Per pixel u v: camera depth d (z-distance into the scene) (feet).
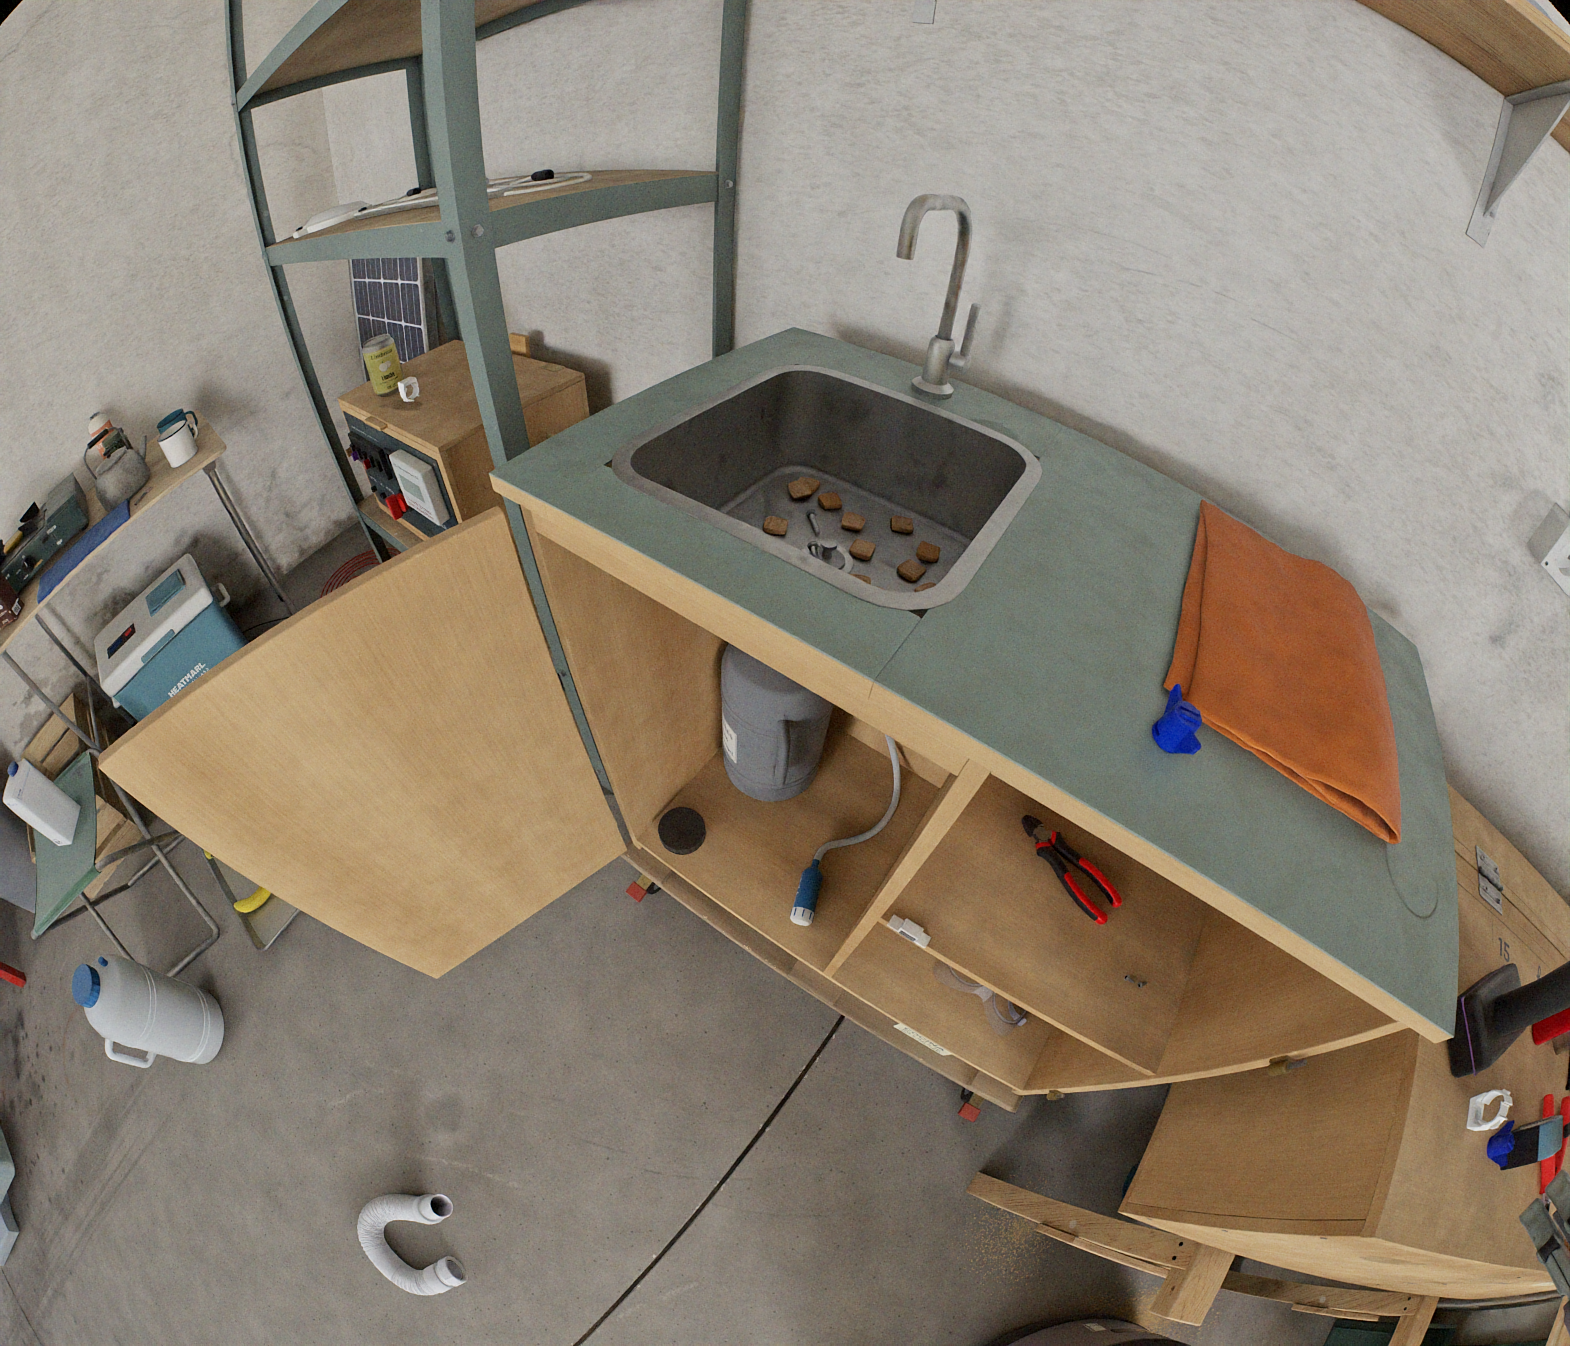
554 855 2.673
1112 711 1.029
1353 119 0.618
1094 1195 2.514
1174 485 1.632
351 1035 2.780
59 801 1.871
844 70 1.423
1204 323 1.445
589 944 3.402
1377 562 1.487
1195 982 1.724
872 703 1.158
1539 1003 0.506
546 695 1.952
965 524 1.897
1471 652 1.323
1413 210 0.682
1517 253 0.464
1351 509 1.463
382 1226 2.017
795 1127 2.832
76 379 2.092
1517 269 0.499
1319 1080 1.069
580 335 3.171
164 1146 1.817
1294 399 1.394
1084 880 2.038
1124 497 1.525
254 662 1.077
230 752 1.135
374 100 2.341
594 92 1.881
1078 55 1.010
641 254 2.528
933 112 1.419
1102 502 1.487
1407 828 0.887
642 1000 3.226
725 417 1.686
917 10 1.114
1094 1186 2.552
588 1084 2.877
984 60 1.179
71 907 2.584
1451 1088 0.671
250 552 4.687
